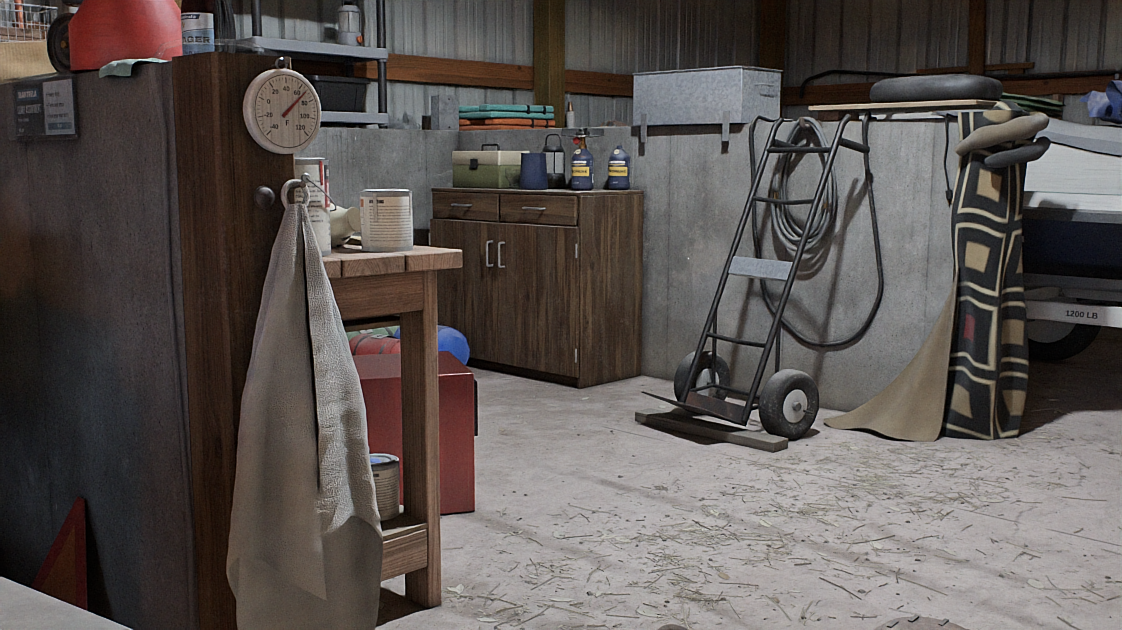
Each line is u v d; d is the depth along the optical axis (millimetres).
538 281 4798
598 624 2319
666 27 7515
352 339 4956
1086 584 2545
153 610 1993
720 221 4623
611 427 4038
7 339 2384
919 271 4017
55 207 2119
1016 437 3899
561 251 4679
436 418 2353
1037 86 7010
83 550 2124
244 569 1741
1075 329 5258
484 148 5618
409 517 2403
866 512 3065
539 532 2893
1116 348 5782
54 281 2162
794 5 8229
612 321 4825
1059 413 4280
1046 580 2569
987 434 3858
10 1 4470
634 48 7324
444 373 2988
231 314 1697
